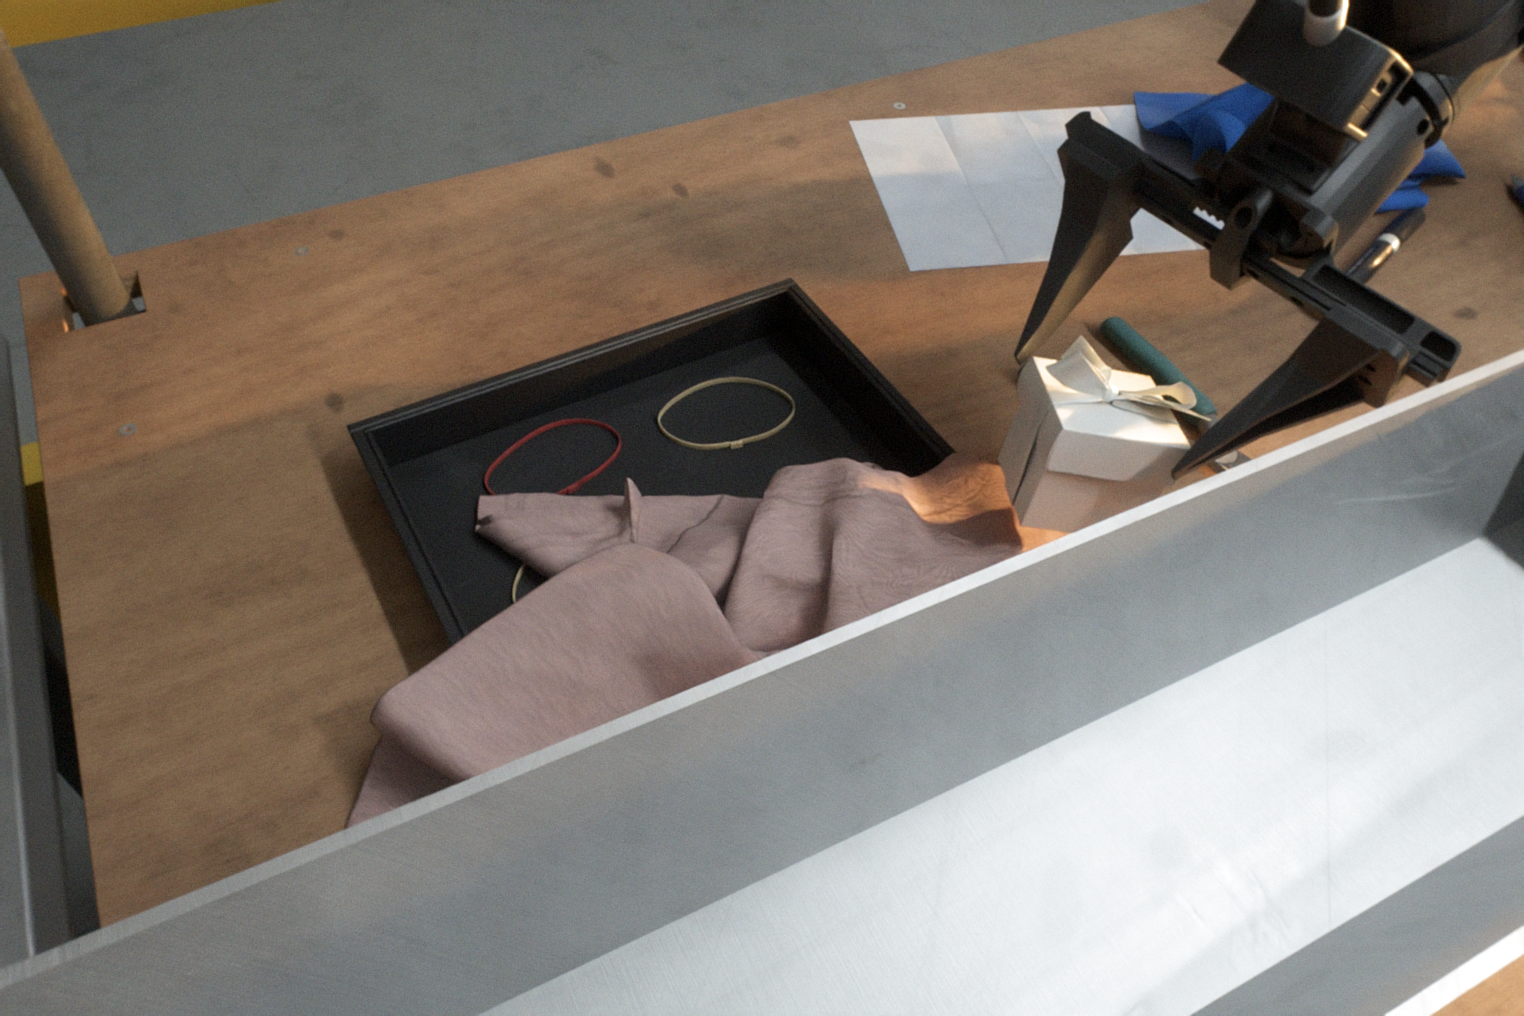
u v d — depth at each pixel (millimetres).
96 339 598
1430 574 387
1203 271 665
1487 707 352
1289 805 328
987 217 695
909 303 637
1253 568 349
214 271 639
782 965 294
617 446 551
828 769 303
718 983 290
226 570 499
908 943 298
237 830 419
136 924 234
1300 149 408
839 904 305
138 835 417
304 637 477
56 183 556
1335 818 326
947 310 634
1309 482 344
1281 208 419
